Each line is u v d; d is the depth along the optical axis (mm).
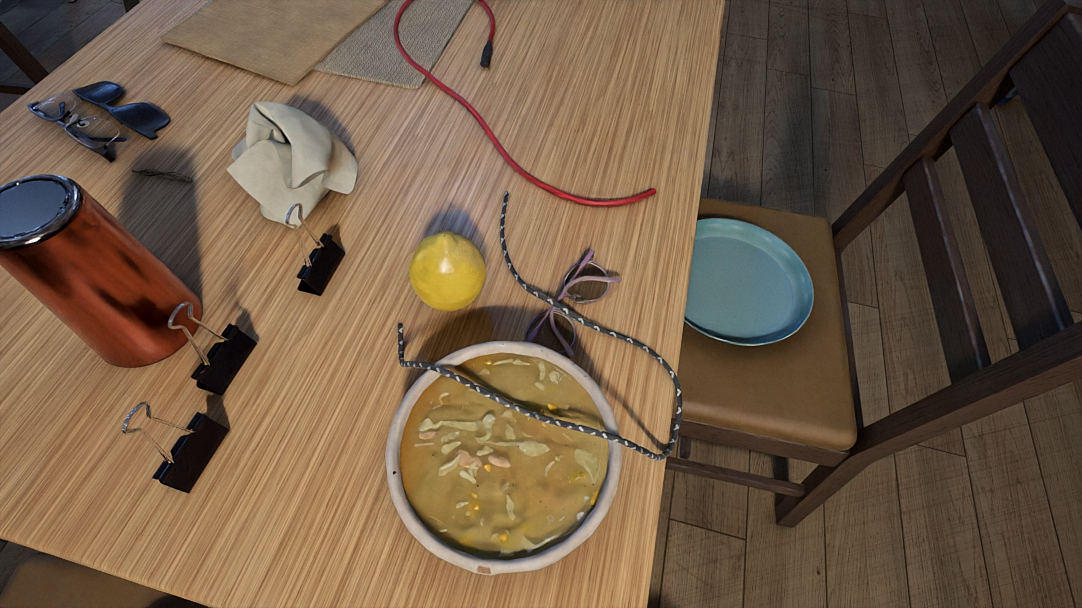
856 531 1116
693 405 770
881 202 895
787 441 794
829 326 846
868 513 1137
